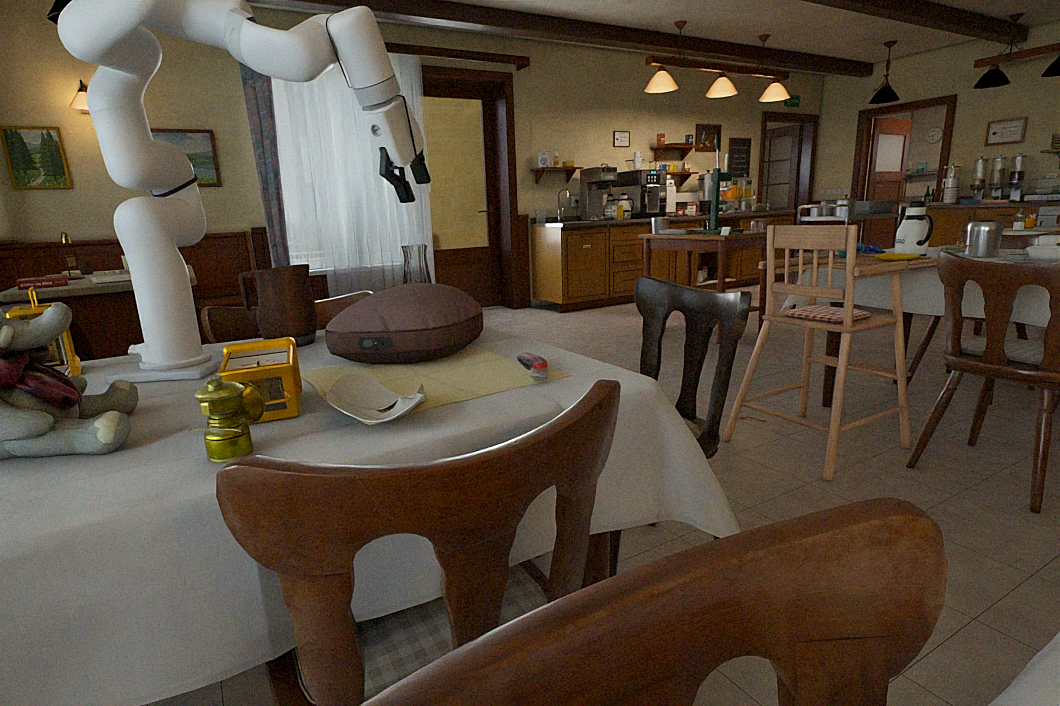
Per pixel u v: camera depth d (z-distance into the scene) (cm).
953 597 150.7
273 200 472.2
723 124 728.0
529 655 30.4
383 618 80.7
